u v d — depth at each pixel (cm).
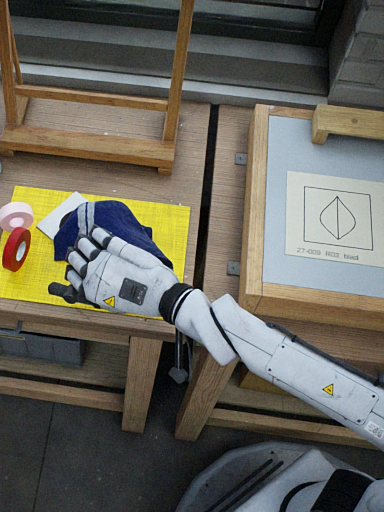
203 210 180.5
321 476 127.3
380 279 111.3
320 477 127.2
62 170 132.4
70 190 130.0
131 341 131.2
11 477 188.8
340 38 132.3
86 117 139.0
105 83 140.7
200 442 192.9
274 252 114.1
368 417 76.2
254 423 175.0
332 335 114.6
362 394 76.9
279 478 127.6
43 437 194.3
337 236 115.4
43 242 124.1
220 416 176.0
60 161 133.5
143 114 139.2
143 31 145.7
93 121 138.5
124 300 93.8
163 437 193.8
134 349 134.8
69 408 198.3
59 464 190.4
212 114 146.9
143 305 92.9
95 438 193.9
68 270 101.1
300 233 115.7
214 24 141.8
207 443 192.8
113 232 118.4
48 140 131.6
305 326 115.5
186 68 140.6
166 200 128.6
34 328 133.8
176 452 191.6
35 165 133.1
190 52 142.9
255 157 123.9
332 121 122.4
